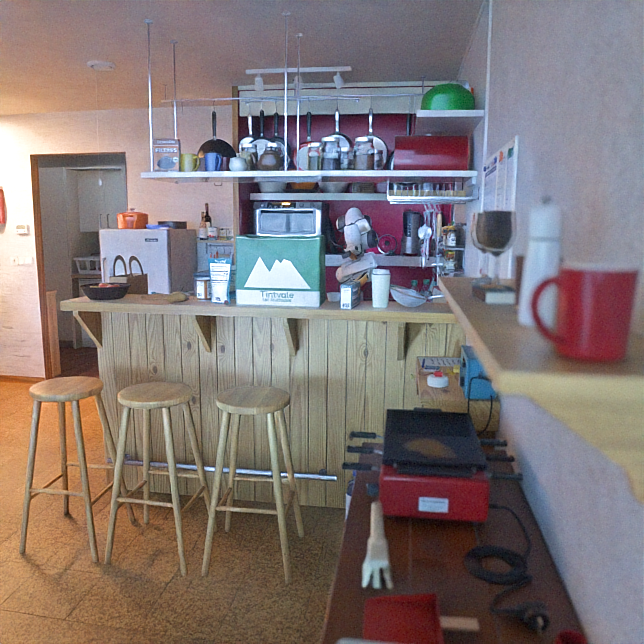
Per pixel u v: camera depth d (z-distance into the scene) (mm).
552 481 1114
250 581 2345
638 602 685
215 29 2729
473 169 2647
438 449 1312
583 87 988
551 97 1215
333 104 3827
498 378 530
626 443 626
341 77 3628
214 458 3032
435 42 2893
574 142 1039
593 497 873
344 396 2867
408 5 2403
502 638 859
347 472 2935
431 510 1192
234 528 2764
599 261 890
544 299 762
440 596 963
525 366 548
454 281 1405
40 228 5017
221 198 4648
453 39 2838
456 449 1314
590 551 872
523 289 782
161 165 2764
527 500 1321
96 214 6617
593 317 554
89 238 6907
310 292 2606
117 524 2776
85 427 4109
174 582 2326
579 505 939
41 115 4749
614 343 556
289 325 2676
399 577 1017
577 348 568
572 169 1050
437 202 2975
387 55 3137
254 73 3452
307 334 2839
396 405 2836
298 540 2666
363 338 2801
